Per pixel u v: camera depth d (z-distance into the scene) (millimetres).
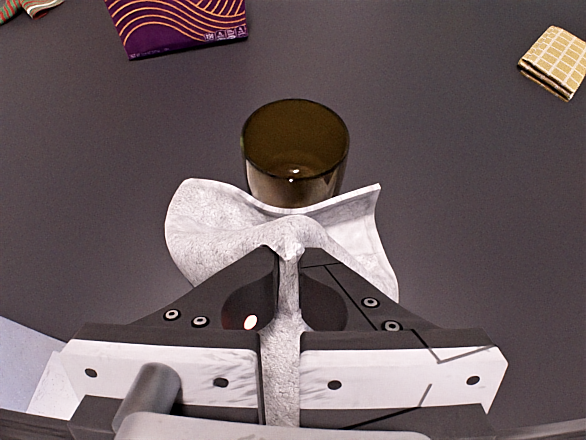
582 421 63
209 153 330
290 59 404
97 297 259
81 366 66
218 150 332
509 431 64
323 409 67
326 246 174
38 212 297
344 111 359
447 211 298
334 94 372
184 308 95
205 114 357
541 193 308
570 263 271
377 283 228
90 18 467
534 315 250
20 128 353
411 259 275
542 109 368
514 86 388
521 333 243
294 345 141
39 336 901
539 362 232
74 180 315
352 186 311
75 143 339
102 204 302
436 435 60
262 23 445
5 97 382
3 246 280
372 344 67
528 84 391
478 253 277
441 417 64
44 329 245
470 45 428
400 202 302
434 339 68
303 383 64
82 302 256
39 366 860
